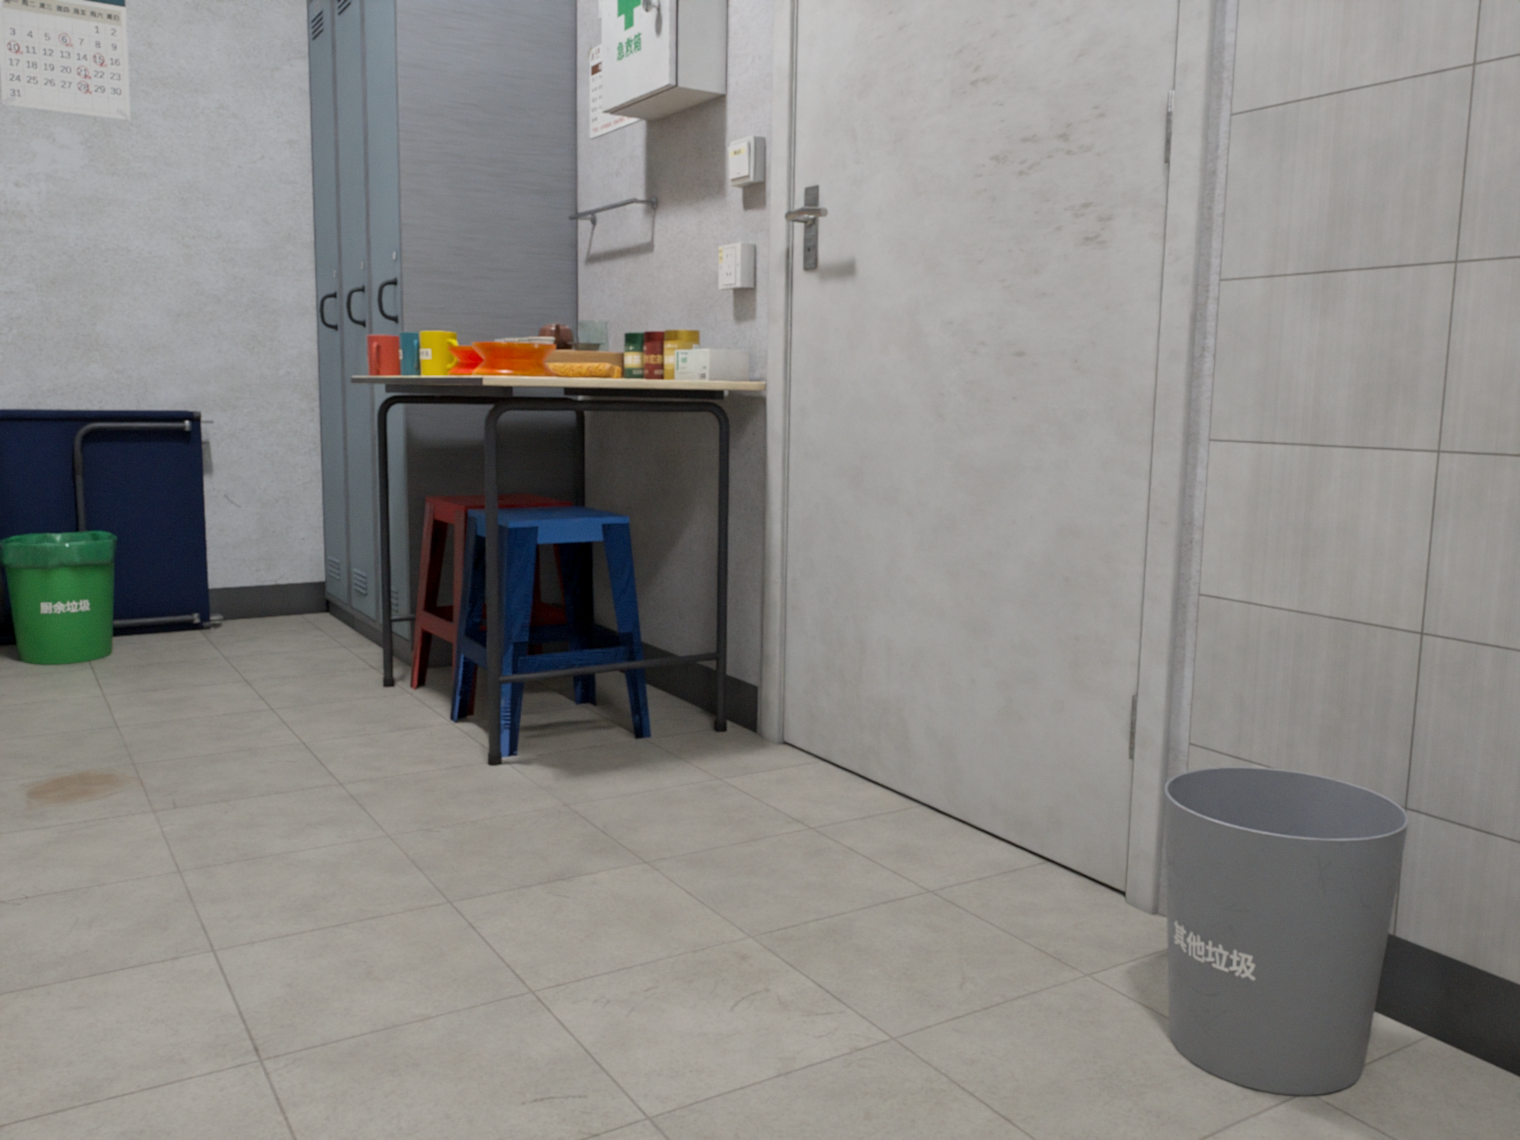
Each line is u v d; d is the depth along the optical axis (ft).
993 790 6.557
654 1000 4.768
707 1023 4.602
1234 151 5.078
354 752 7.917
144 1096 4.067
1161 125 5.394
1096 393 5.795
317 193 11.925
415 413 9.981
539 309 10.420
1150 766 5.589
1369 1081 4.289
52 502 10.976
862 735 7.515
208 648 10.935
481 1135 3.888
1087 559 5.904
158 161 11.437
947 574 6.766
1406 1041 4.562
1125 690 5.754
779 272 7.892
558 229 10.420
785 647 8.181
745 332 8.356
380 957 5.086
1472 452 4.344
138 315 11.509
